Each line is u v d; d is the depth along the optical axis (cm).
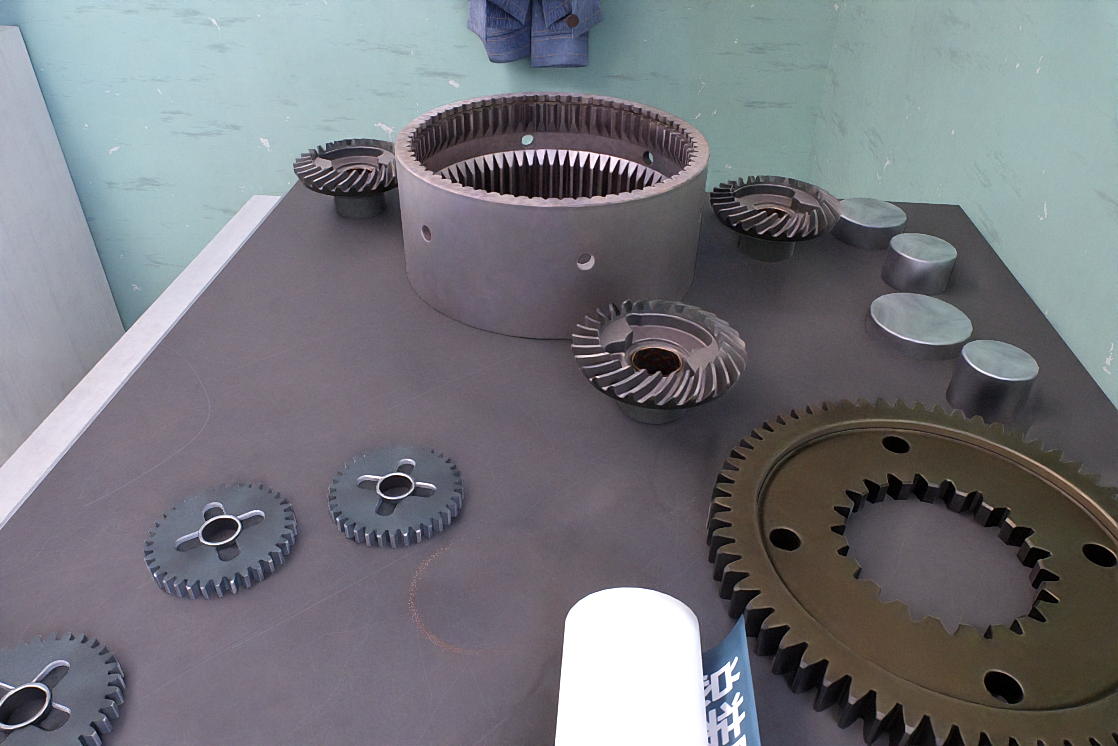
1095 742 31.4
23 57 141.0
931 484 43.8
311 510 43.2
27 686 33.5
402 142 59.2
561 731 29.9
